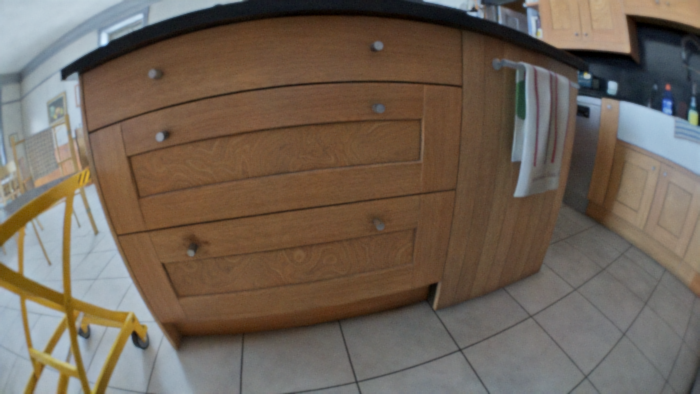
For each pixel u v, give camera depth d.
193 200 0.520
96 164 0.416
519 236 0.821
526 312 0.781
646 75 0.834
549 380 0.510
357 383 0.628
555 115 0.578
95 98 0.357
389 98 0.532
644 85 0.892
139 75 0.378
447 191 0.664
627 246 0.996
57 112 2.649
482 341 0.709
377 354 0.717
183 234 0.544
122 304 0.841
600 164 1.191
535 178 0.629
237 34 0.406
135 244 0.519
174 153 0.475
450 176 0.646
